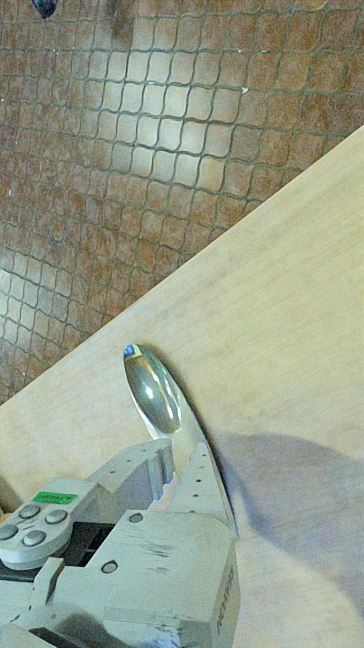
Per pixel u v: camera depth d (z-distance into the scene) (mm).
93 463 298
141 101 1479
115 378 283
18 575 150
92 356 293
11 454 348
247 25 1258
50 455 322
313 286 210
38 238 1801
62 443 314
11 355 1938
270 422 225
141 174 1493
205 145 1353
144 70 1467
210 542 150
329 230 204
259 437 229
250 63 1259
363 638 205
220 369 240
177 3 1383
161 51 1427
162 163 1443
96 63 1582
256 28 1246
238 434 236
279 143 1222
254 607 235
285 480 222
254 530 233
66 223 1707
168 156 1429
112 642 131
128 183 1526
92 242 1635
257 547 233
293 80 1193
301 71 1180
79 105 1639
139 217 1507
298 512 219
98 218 1612
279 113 1219
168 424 258
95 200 1616
